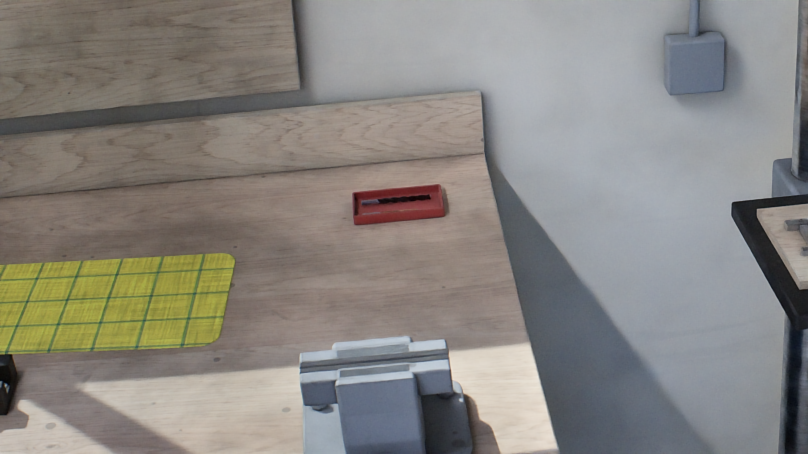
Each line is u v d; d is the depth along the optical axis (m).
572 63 1.938
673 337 2.174
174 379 1.400
